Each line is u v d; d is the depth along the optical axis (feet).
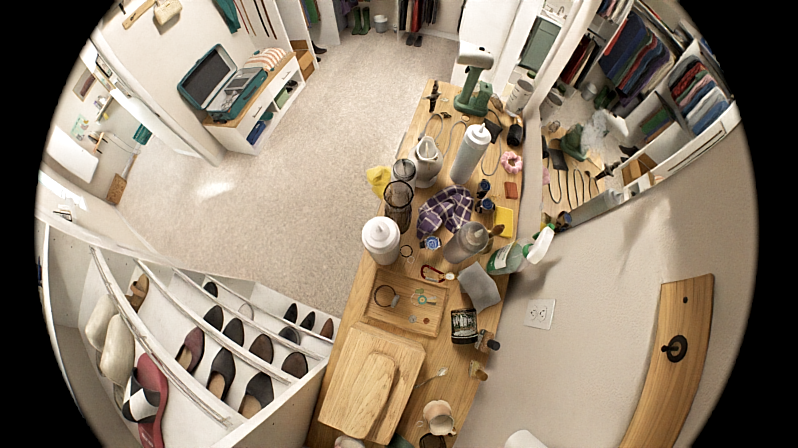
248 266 5.128
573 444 0.564
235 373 1.380
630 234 0.765
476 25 4.369
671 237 0.483
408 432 1.693
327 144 6.074
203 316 2.180
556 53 1.758
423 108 2.687
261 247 5.267
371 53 7.375
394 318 2.008
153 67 2.251
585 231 1.176
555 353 1.095
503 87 5.851
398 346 1.569
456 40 7.784
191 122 4.304
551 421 0.814
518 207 2.316
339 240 5.320
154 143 6.679
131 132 5.829
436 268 2.145
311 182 5.744
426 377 1.862
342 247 5.274
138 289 1.482
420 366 1.526
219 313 2.158
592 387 0.679
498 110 2.714
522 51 6.781
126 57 1.292
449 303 2.054
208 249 5.237
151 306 1.475
